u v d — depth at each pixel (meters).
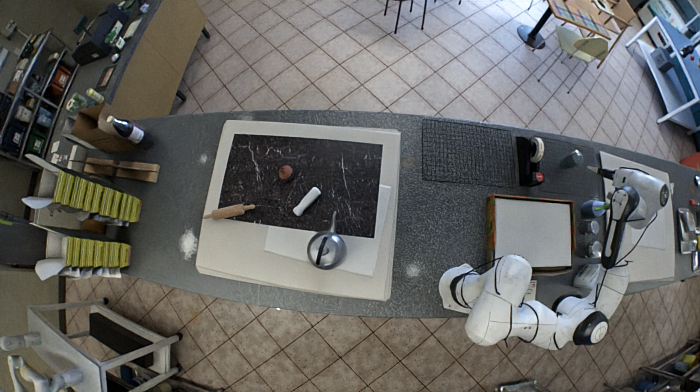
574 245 0.867
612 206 0.558
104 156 1.108
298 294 0.935
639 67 2.168
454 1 2.338
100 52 1.234
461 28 2.239
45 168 0.618
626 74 2.130
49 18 1.723
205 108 2.127
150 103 1.641
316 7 2.351
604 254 0.556
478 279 0.672
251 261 0.959
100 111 0.893
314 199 0.975
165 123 1.123
